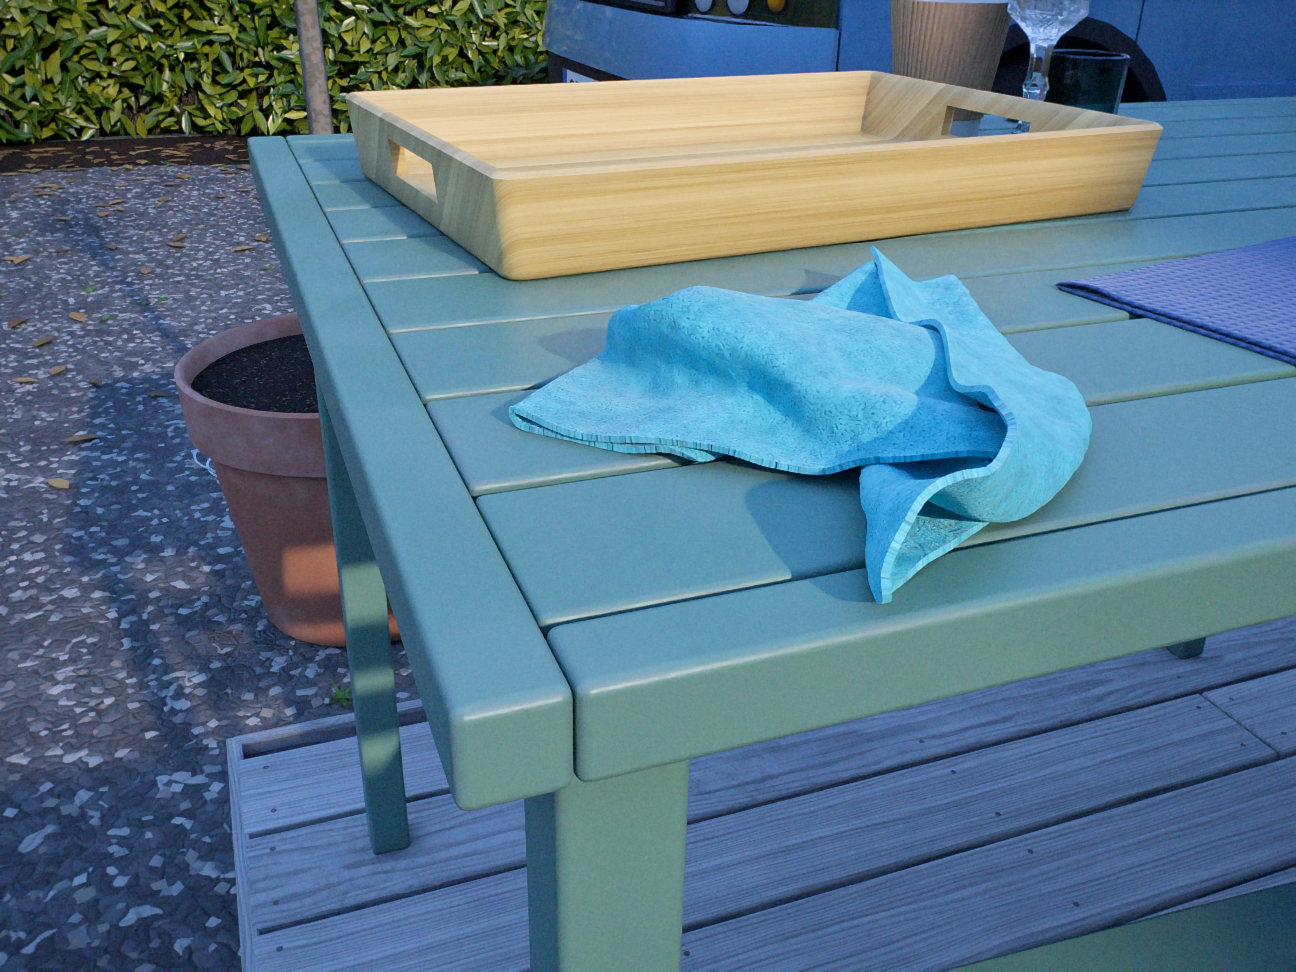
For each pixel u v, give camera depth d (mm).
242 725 1407
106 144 4933
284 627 1571
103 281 3103
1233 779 1344
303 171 810
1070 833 1258
